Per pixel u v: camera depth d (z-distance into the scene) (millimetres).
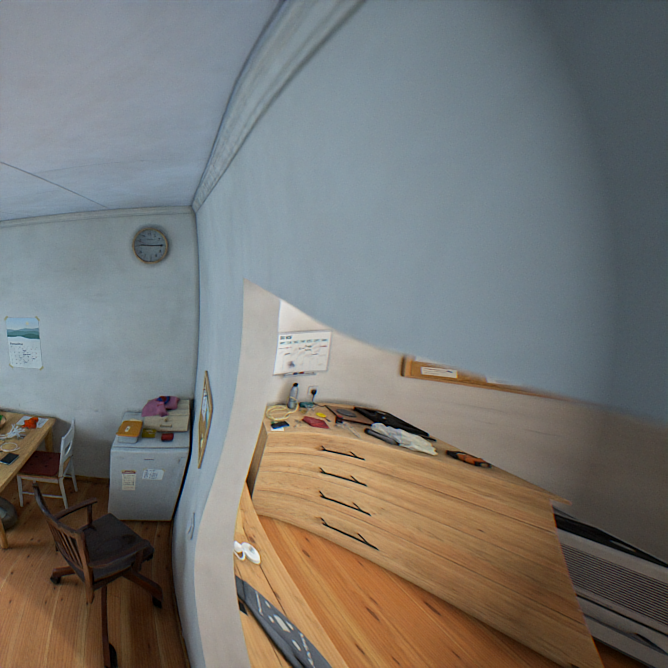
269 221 453
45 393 2867
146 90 450
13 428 2695
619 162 137
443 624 1596
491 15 172
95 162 986
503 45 165
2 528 1889
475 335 156
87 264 2561
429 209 169
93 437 2775
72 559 1343
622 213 135
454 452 1533
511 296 148
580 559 1632
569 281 140
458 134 166
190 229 2247
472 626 1622
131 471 2050
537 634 1579
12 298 2830
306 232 294
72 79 420
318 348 1937
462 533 1555
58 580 1572
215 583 868
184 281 2322
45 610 1457
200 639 934
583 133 143
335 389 1932
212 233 1335
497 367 153
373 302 194
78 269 2592
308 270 297
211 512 834
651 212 132
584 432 1699
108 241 2477
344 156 220
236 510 801
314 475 1696
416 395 1802
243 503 1602
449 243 162
